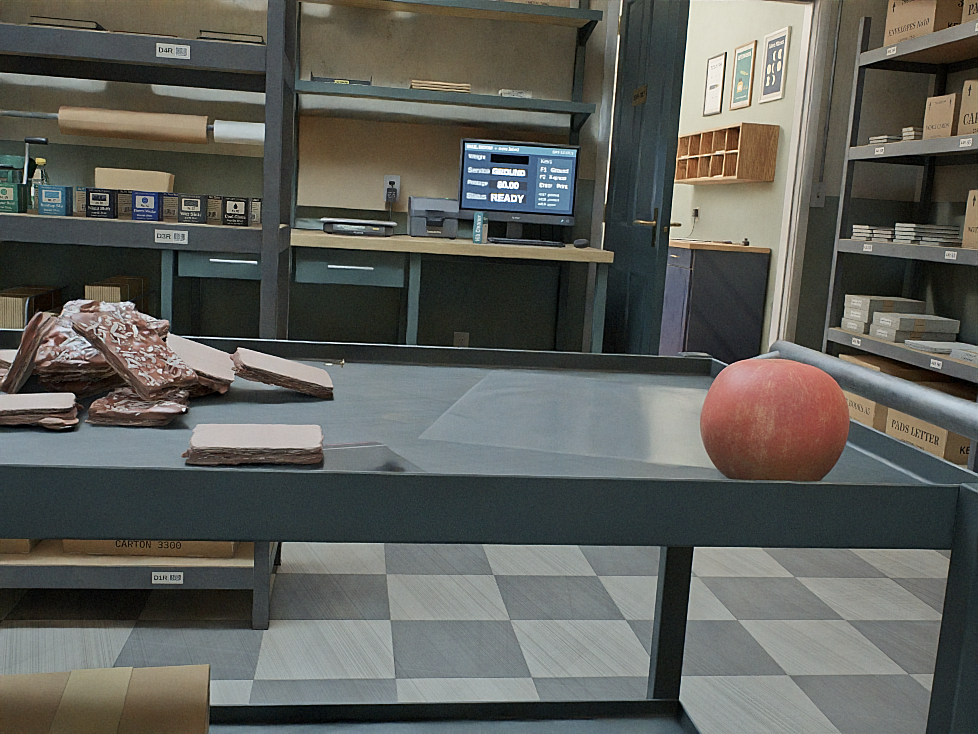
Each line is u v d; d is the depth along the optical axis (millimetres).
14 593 2459
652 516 510
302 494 482
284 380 732
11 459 532
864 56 4381
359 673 2154
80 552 2319
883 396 761
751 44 6773
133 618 2359
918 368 4269
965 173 4361
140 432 608
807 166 4638
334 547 2926
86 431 602
